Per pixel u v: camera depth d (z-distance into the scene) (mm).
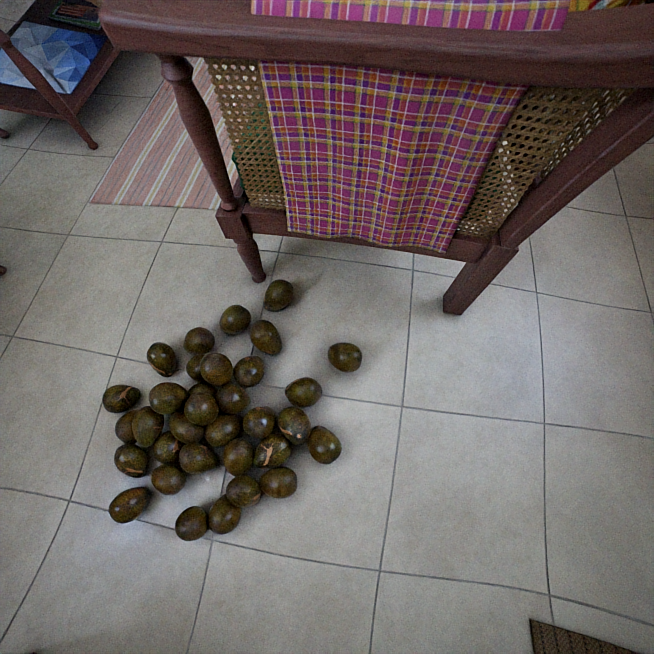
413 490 703
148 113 1193
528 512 674
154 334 844
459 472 713
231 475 719
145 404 777
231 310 776
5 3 1464
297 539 669
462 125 367
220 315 860
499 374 794
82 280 912
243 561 651
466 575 632
